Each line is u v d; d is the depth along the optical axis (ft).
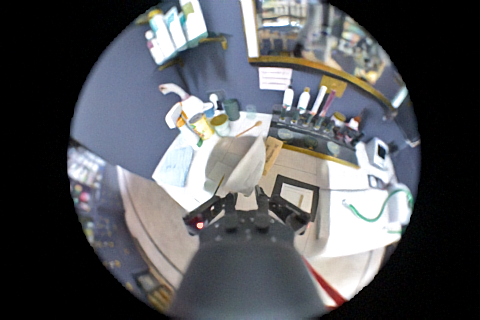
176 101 1.195
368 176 0.536
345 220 0.435
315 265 1.285
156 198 3.397
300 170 0.812
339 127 0.750
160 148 1.180
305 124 0.888
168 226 2.642
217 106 1.507
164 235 2.396
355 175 0.624
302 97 0.756
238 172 0.281
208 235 0.169
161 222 2.727
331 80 0.502
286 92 0.792
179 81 1.061
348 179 0.634
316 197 0.643
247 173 0.311
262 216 0.216
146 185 3.910
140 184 4.024
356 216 0.401
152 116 0.896
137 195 3.588
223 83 1.059
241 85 1.028
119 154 0.533
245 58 0.681
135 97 0.543
